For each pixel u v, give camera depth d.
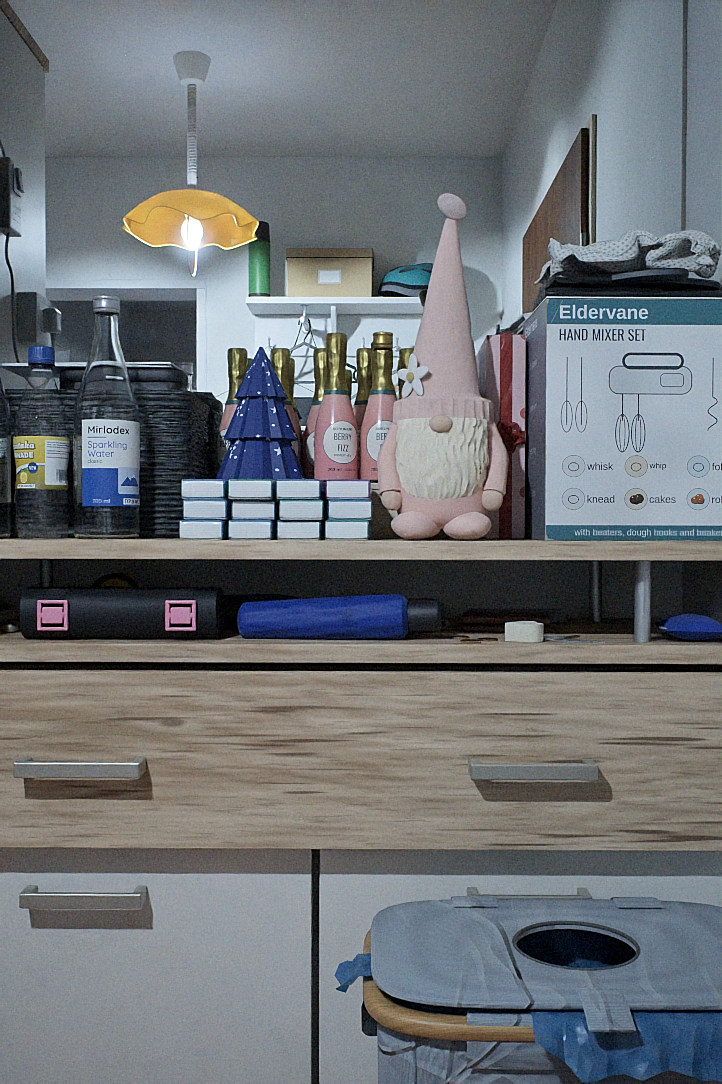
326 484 1.270
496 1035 0.944
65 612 1.269
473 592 1.622
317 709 1.216
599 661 1.248
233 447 1.429
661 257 1.287
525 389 1.372
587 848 1.216
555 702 1.213
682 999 0.958
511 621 1.387
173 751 1.218
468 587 1.622
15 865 1.262
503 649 1.249
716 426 1.267
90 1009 1.265
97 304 1.312
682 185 1.608
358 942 1.261
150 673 1.216
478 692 1.214
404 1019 0.960
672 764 1.214
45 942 1.264
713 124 1.477
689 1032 0.933
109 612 1.276
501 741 1.215
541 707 1.214
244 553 1.243
